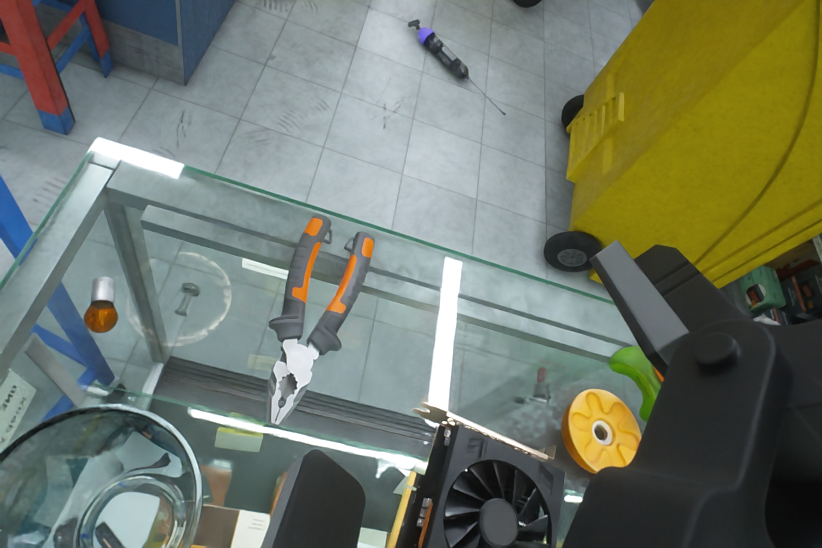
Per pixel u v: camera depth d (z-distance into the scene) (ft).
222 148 5.432
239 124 5.658
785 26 3.490
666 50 5.160
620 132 5.465
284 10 6.820
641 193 4.985
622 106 5.634
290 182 5.501
